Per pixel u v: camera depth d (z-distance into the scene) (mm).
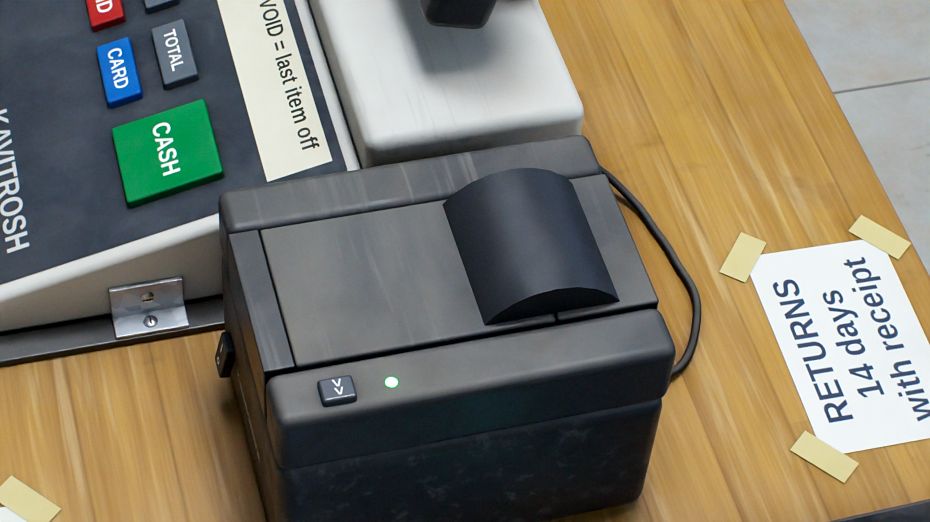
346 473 937
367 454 931
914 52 2613
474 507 991
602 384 937
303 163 1071
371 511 968
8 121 1127
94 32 1157
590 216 984
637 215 1167
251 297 939
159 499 1024
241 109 1101
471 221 965
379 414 908
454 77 1074
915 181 2464
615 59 1248
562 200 973
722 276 1141
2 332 1079
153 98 1118
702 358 1103
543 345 931
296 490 937
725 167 1196
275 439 911
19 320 1072
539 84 1075
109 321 1088
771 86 1242
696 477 1052
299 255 957
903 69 2590
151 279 1075
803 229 1168
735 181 1189
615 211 987
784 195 1184
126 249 1058
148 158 1085
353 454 927
